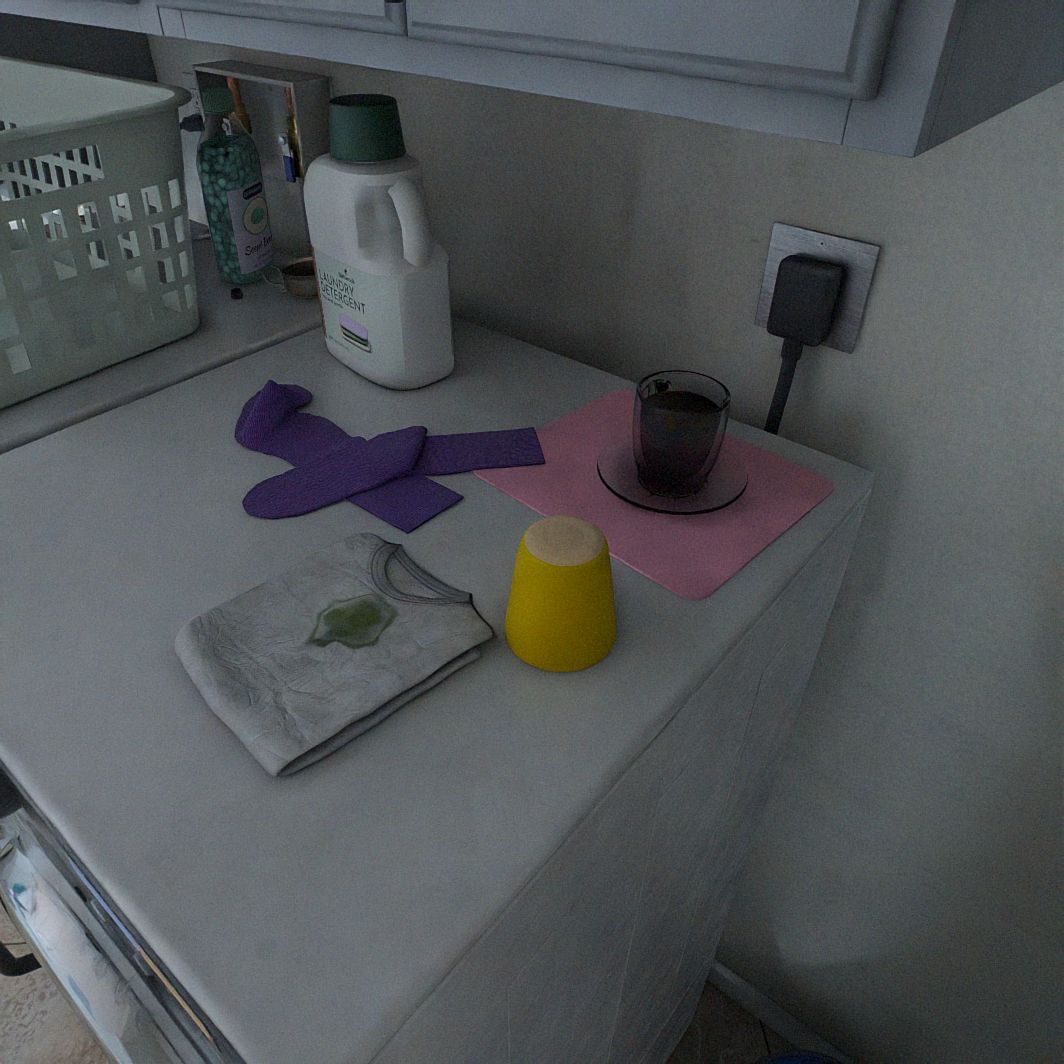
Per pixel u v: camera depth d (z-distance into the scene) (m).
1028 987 1.124
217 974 0.408
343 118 0.774
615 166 0.936
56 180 1.116
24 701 0.546
